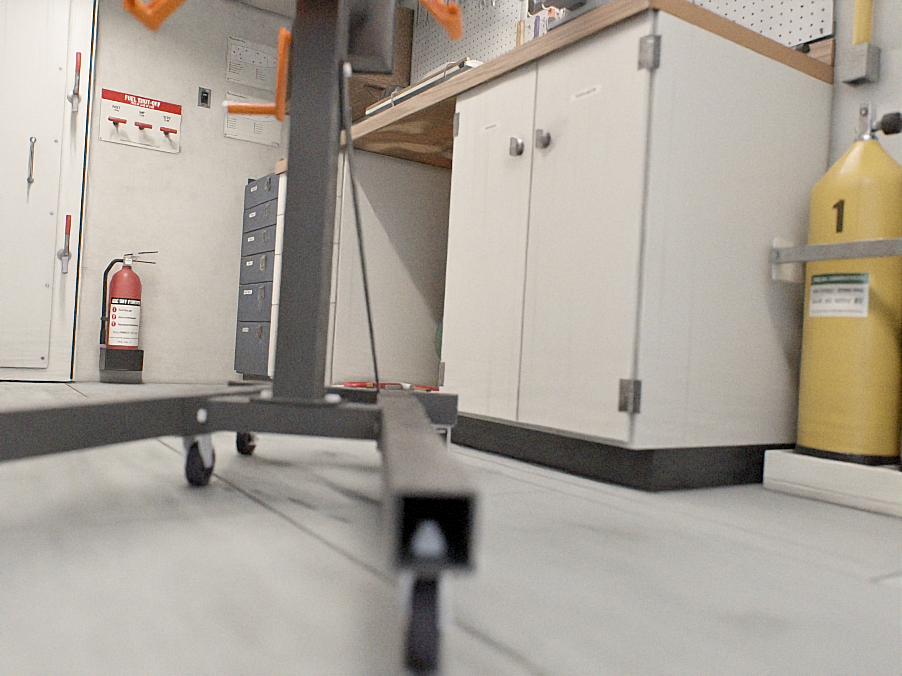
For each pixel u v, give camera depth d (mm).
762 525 1134
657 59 1327
